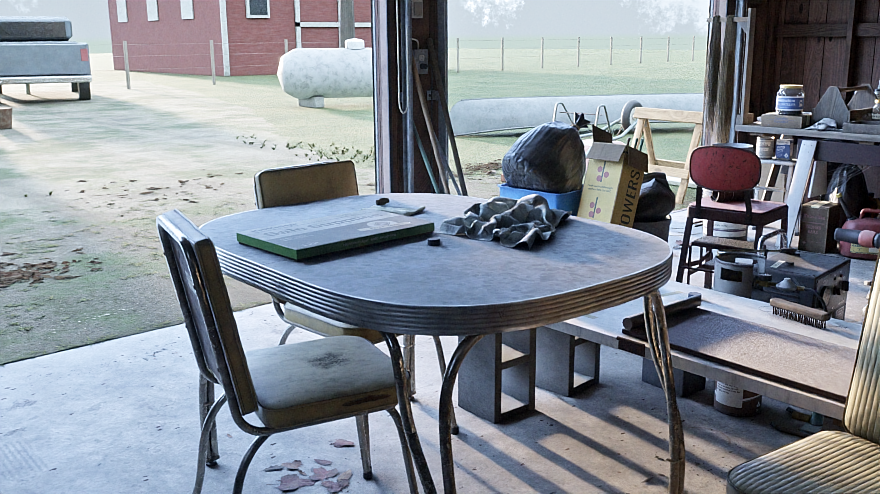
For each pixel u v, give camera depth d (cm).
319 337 381.7
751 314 263.8
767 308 269.4
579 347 329.4
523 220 239.0
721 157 394.2
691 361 227.0
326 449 277.6
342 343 238.2
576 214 393.8
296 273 194.9
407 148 447.4
